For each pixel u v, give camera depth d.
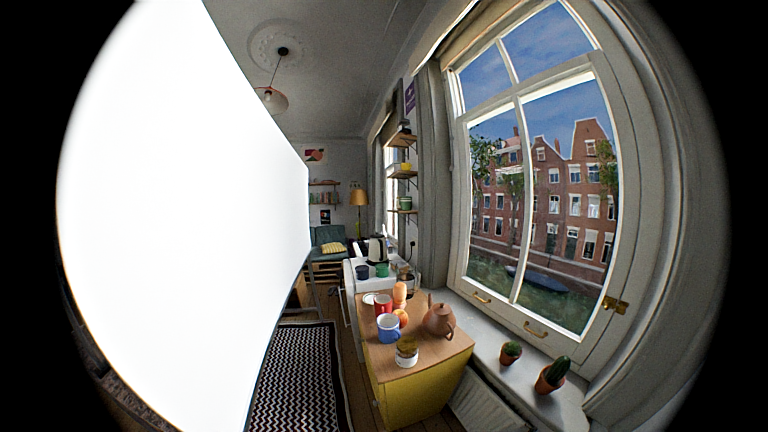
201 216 0.145
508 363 0.316
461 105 0.779
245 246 0.302
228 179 0.223
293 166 0.786
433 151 0.841
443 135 0.843
